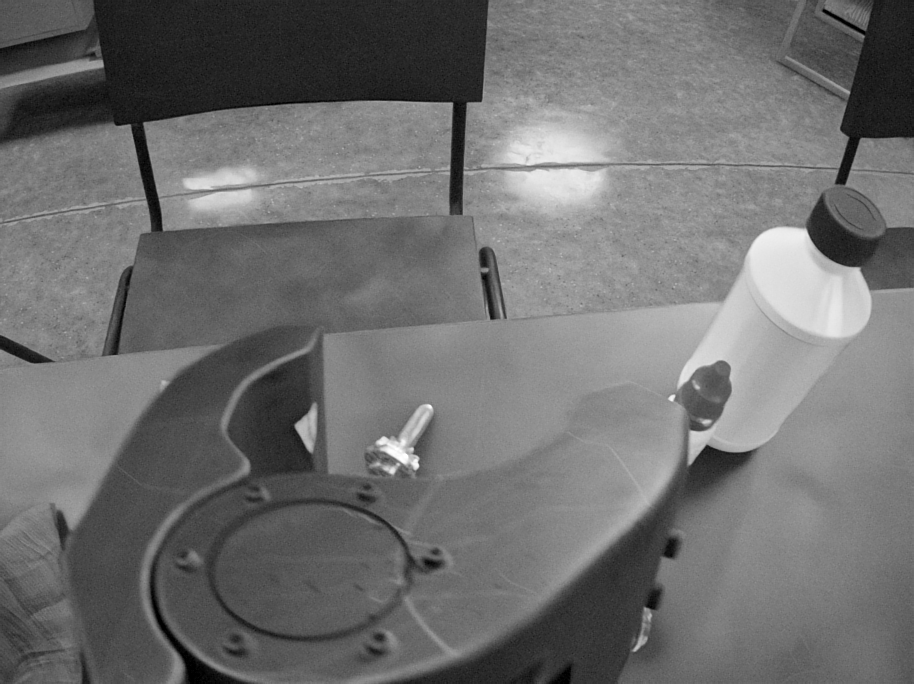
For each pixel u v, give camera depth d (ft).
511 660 0.280
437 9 2.162
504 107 5.472
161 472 0.341
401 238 2.606
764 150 5.491
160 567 0.281
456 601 0.283
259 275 2.476
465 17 2.191
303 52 2.252
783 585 0.957
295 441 0.523
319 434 0.593
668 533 0.418
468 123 5.319
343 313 2.419
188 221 4.573
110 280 4.252
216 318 2.371
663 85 5.879
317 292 2.456
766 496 1.040
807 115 5.909
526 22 6.307
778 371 0.860
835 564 0.977
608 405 0.474
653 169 5.185
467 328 1.180
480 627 0.270
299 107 5.326
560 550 0.315
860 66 2.369
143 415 0.386
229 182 4.804
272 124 5.191
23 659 0.741
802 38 6.862
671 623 0.922
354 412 1.078
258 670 0.240
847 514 1.027
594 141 5.313
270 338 0.539
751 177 5.260
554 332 1.188
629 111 5.590
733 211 5.005
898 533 1.009
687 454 0.434
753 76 6.180
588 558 0.312
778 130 5.692
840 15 7.100
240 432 0.427
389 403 1.091
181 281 2.440
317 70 2.304
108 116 5.215
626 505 0.349
